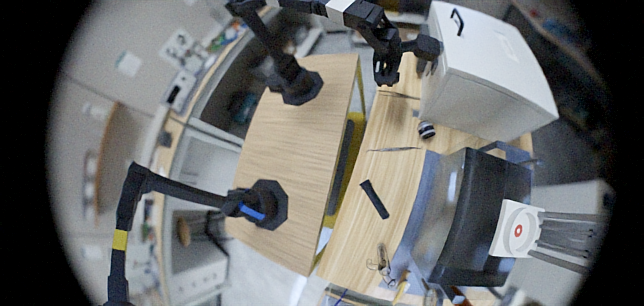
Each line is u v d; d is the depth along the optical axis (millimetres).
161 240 500
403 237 332
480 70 171
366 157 426
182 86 662
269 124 599
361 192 403
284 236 452
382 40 202
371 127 446
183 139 668
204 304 966
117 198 420
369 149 421
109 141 357
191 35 758
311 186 476
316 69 618
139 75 484
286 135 558
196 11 655
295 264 414
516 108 165
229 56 784
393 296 284
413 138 402
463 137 355
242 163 588
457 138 361
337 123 512
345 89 544
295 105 580
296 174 502
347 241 374
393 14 972
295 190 487
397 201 369
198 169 873
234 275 1198
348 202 405
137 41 336
